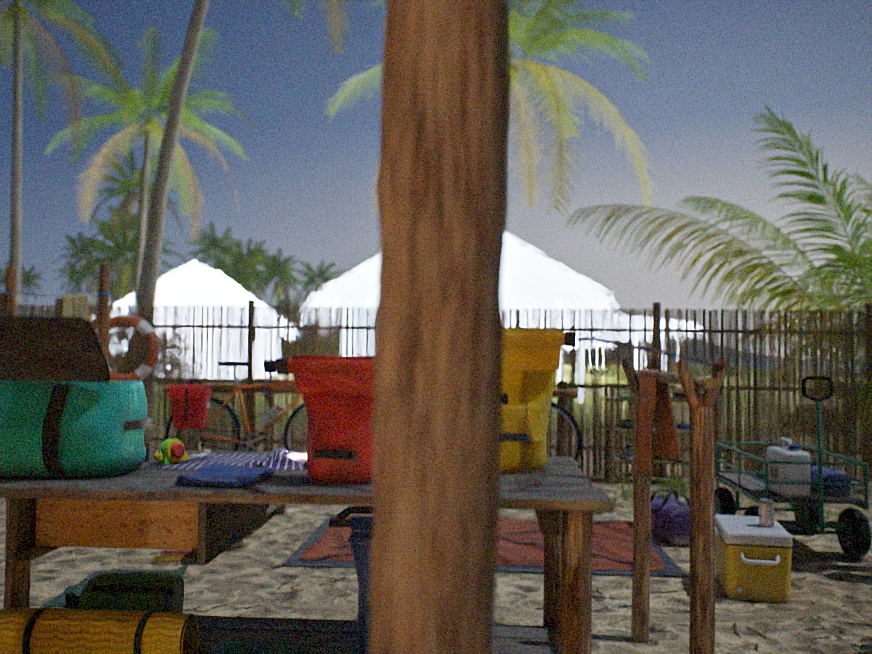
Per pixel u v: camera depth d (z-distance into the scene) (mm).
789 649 2886
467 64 731
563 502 1695
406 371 724
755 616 3245
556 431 7026
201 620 2340
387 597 711
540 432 2098
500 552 4147
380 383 726
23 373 1898
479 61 734
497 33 748
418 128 734
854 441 6856
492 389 753
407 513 712
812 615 3265
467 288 728
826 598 3502
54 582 3623
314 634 2232
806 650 2877
